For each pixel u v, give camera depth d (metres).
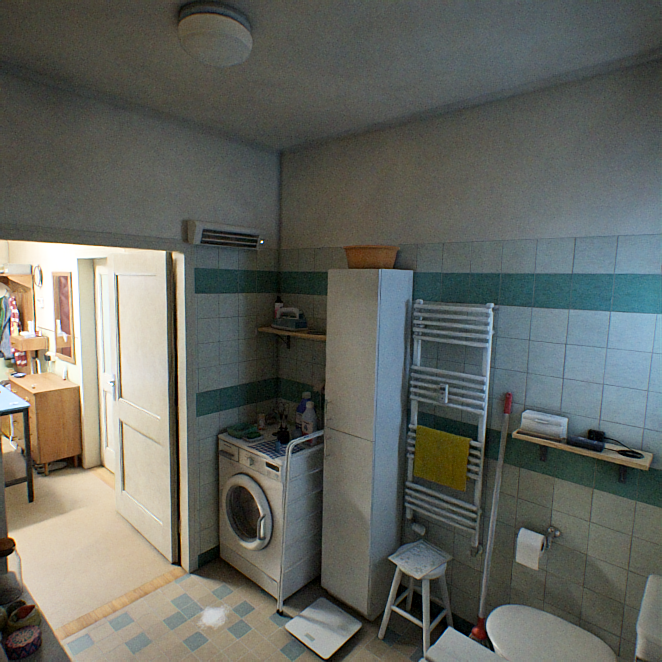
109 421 4.098
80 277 3.969
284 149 2.919
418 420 2.398
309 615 2.379
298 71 1.825
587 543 1.885
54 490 3.744
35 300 4.839
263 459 2.494
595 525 1.859
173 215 2.443
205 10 1.384
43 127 1.948
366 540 2.294
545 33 1.508
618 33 1.498
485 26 1.475
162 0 1.376
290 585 2.538
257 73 1.851
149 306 2.822
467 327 2.078
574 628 1.788
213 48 1.438
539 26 1.468
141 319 2.919
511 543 2.105
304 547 2.599
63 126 2.006
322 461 2.648
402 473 2.467
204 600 2.512
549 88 1.857
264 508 2.473
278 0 1.363
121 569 2.760
